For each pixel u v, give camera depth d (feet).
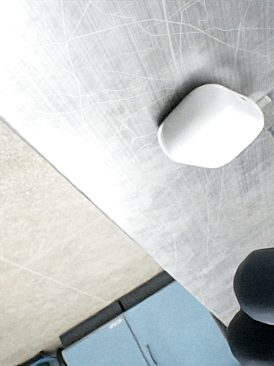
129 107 0.719
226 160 0.868
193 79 0.741
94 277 9.823
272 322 0.273
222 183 1.144
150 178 0.940
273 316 0.267
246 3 0.657
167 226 1.196
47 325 10.855
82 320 11.879
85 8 0.531
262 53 0.776
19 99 0.594
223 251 1.650
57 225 7.225
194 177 1.037
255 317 0.278
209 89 0.735
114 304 11.928
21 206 6.311
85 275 9.482
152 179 0.948
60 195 6.566
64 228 7.416
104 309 11.954
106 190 0.892
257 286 0.268
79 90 0.635
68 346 11.870
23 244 7.186
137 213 1.044
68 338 11.945
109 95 0.673
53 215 6.919
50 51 0.556
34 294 8.988
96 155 0.780
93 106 0.676
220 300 2.374
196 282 1.823
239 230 1.538
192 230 1.314
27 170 5.734
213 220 1.332
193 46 0.676
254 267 0.274
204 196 1.155
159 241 1.256
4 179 5.656
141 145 0.824
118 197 0.939
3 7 0.481
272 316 0.268
